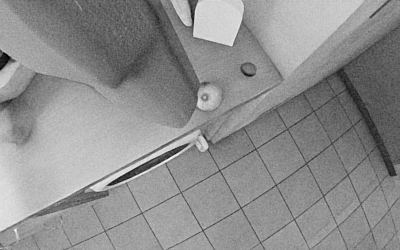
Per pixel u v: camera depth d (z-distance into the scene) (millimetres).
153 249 1069
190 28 349
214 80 330
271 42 324
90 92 314
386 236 1133
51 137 295
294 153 1232
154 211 1117
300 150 1239
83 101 311
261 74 338
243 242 1104
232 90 328
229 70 335
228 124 766
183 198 1142
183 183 1160
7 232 417
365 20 238
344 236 1129
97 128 303
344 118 1307
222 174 1186
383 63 985
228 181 1176
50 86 313
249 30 362
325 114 1302
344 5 174
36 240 1017
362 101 1270
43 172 283
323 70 639
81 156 293
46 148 291
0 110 298
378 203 1187
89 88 316
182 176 1168
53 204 280
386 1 186
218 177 1178
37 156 287
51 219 677
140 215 1107
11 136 290
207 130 1088
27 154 286
